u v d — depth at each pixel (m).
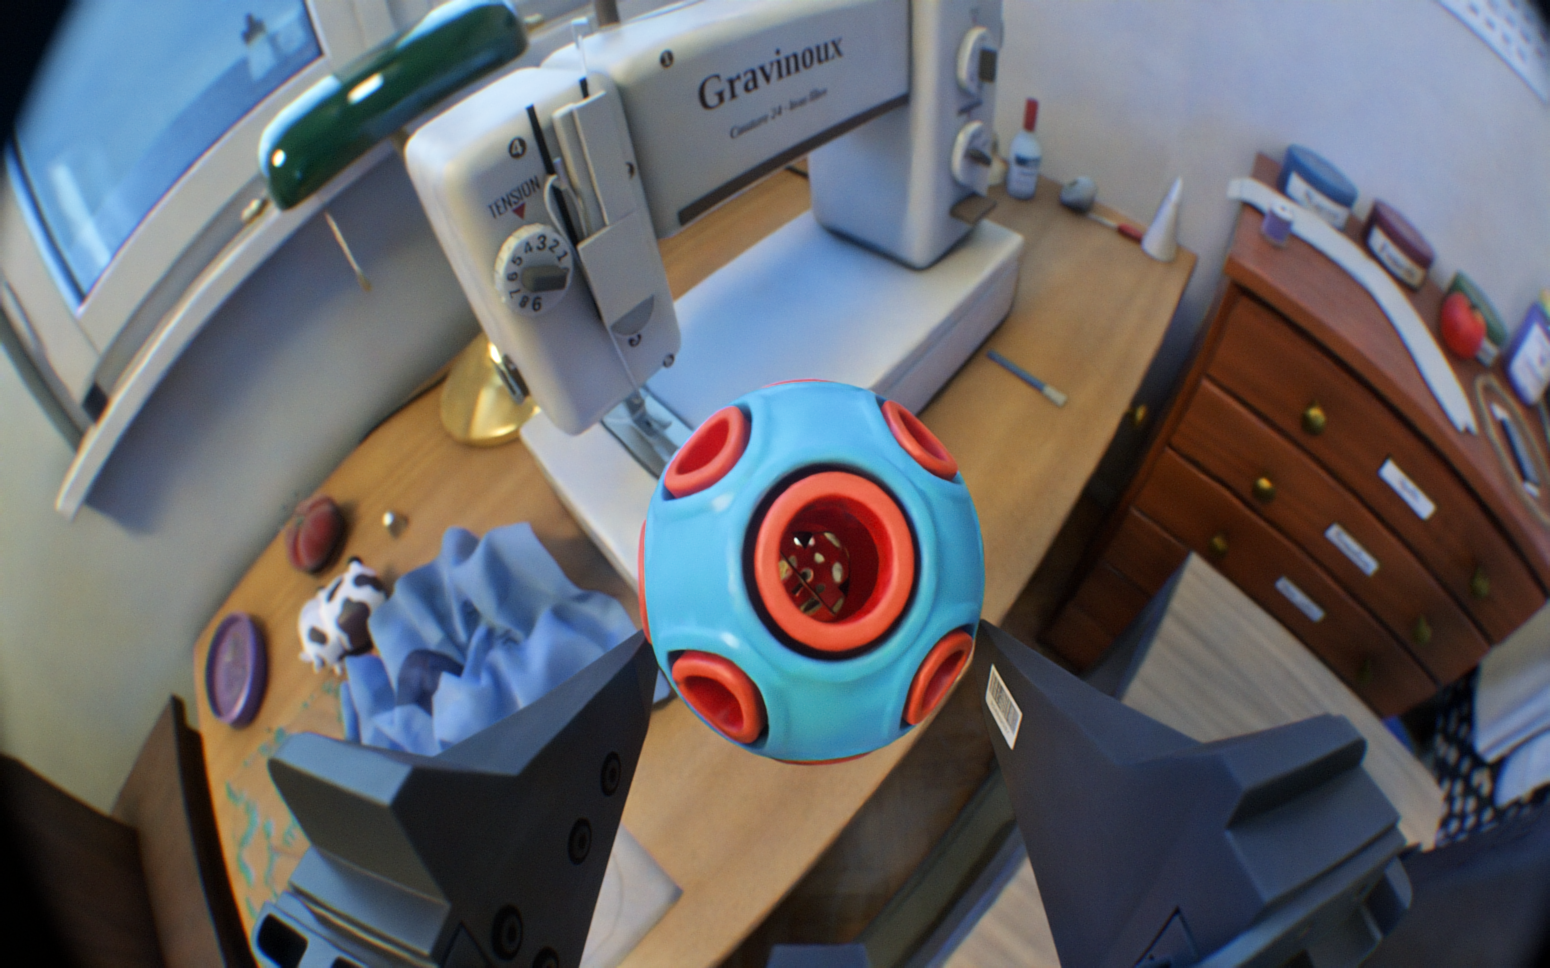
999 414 0.436
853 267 0.415
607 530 0.305
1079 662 0.958
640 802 0.301
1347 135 0.399
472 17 0.269
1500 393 0.257
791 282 0.411
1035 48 0.700
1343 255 0.371
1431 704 0.705
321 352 0.423
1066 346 0.473
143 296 0.224
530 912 0.065
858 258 0.421
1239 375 0.439
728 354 0.373
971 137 0.337
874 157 0.357
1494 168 0.204
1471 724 0.385
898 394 0.383
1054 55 0.686
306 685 0.345
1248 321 0.401
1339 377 0.343
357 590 0.344
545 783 0.074
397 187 0.411
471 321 0.560
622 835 0.288
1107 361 0.460
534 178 0.167
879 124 0.334
